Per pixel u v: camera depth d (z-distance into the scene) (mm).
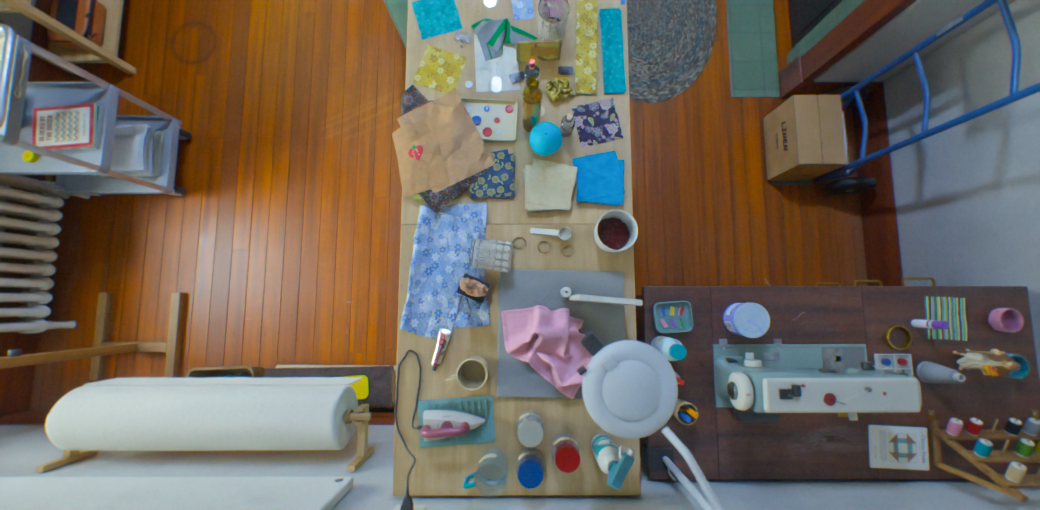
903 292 1276
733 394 1047
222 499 1054
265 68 2156
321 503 1032
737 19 2185
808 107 1871
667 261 2049
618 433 837
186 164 2099
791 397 997
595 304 1160
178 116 2127
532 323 1146
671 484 1212
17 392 1921
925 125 1516
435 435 1030
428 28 1260
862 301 1274
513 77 1238
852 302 1273
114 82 2146
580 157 1200
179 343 1991
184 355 1997
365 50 2167
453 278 1176
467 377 1144
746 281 2039
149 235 2060
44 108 1630
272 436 1276
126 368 1990
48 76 2046
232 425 1271
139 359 1994
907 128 1849
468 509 1067
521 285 1165
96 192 1916
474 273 1180
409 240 1191
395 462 1125
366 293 2030
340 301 2026
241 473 1293
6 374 1880
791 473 1218
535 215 1199
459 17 1265
